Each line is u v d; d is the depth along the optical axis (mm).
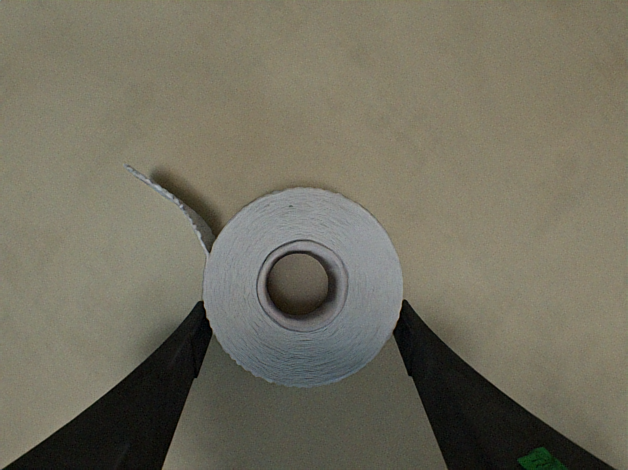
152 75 208
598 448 203
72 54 206
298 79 212
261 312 151
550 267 210
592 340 208
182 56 209
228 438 193
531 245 211
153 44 209
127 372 194
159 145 204
